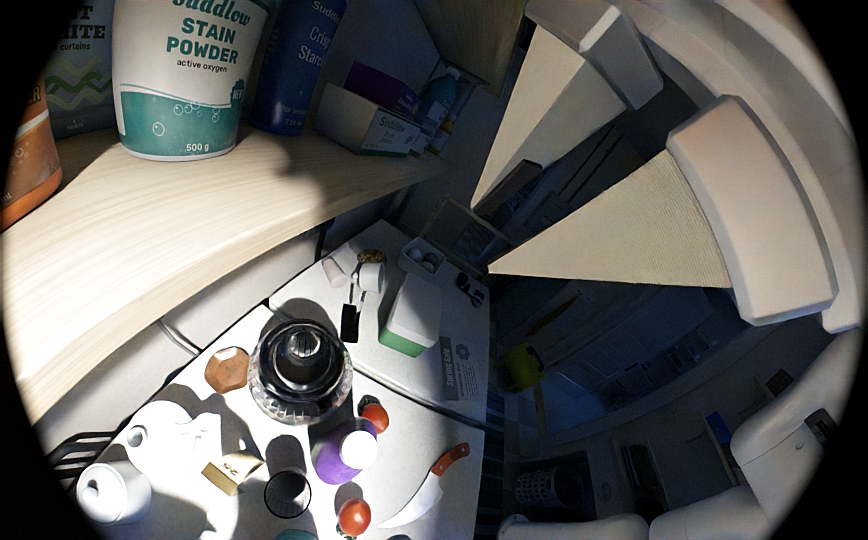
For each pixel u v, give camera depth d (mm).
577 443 1140
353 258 693
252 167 118
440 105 514
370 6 230
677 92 669
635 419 893
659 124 1044
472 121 946
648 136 1286
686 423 589
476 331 751
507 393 1739
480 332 758
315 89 286
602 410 2209
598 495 552
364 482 257
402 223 1327
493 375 1838
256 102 151
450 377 539
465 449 378
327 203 141
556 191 2141
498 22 247
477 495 310
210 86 67
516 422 1516
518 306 2277
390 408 396
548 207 2168
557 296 1769
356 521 172
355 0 201
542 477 909
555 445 1266
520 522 257
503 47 321
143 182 54
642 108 1065
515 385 1658
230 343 301
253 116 160
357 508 188
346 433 192
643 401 914
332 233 751
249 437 215
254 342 334
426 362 541
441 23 338
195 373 223
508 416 1534
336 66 286
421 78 574
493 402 1582
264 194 107
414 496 267
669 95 743
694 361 1672
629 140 1602
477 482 335
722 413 435
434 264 862
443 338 640
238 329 329
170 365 232
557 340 2028
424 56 489
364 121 234
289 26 110
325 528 169
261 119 161
